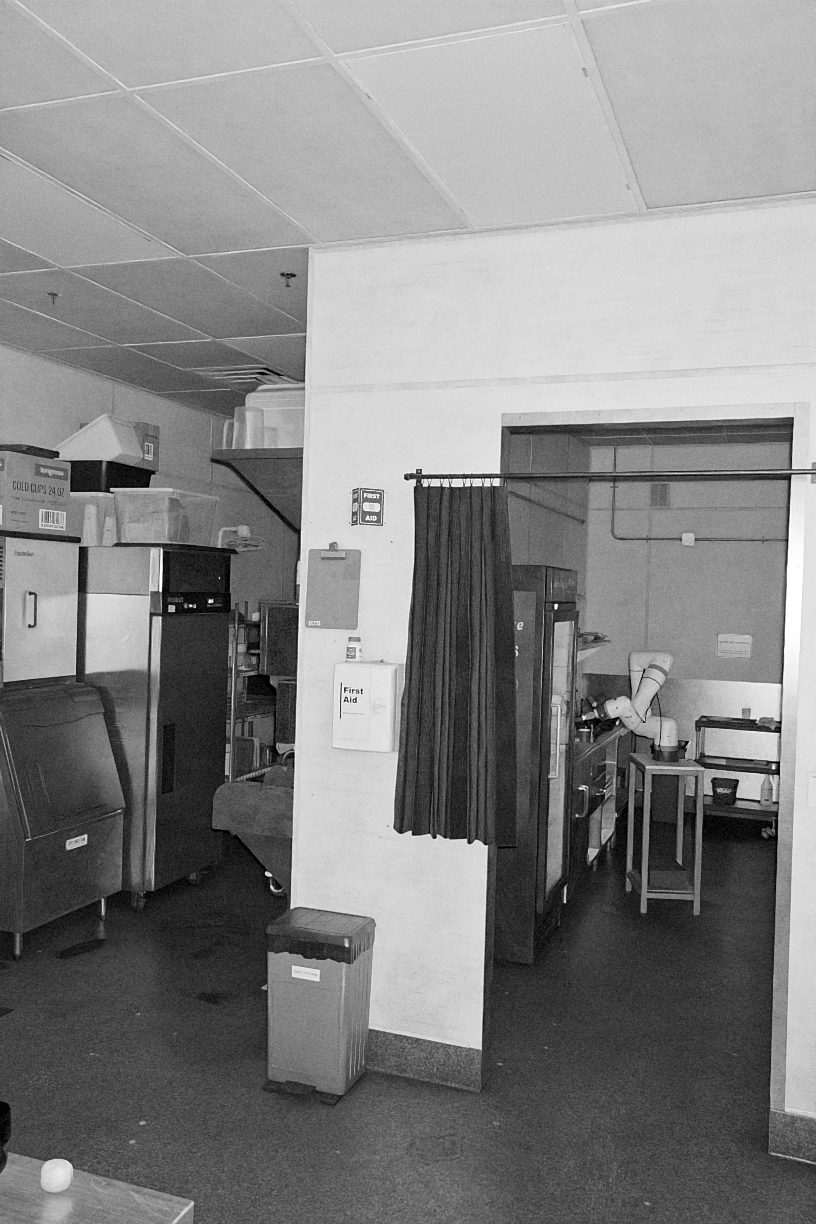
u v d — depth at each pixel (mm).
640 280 3506
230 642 8145
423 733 3716
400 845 3838
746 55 2485
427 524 3640
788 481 8372
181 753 5707
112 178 3347
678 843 6227
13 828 4826
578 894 6202
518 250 3655
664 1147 3400
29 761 4938
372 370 3858
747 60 2508
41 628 5344
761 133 2890
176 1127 3429
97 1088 3677
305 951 3650
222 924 5461
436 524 3684
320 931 3649
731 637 8539
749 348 3384
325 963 3628
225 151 3106
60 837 5044
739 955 5241
